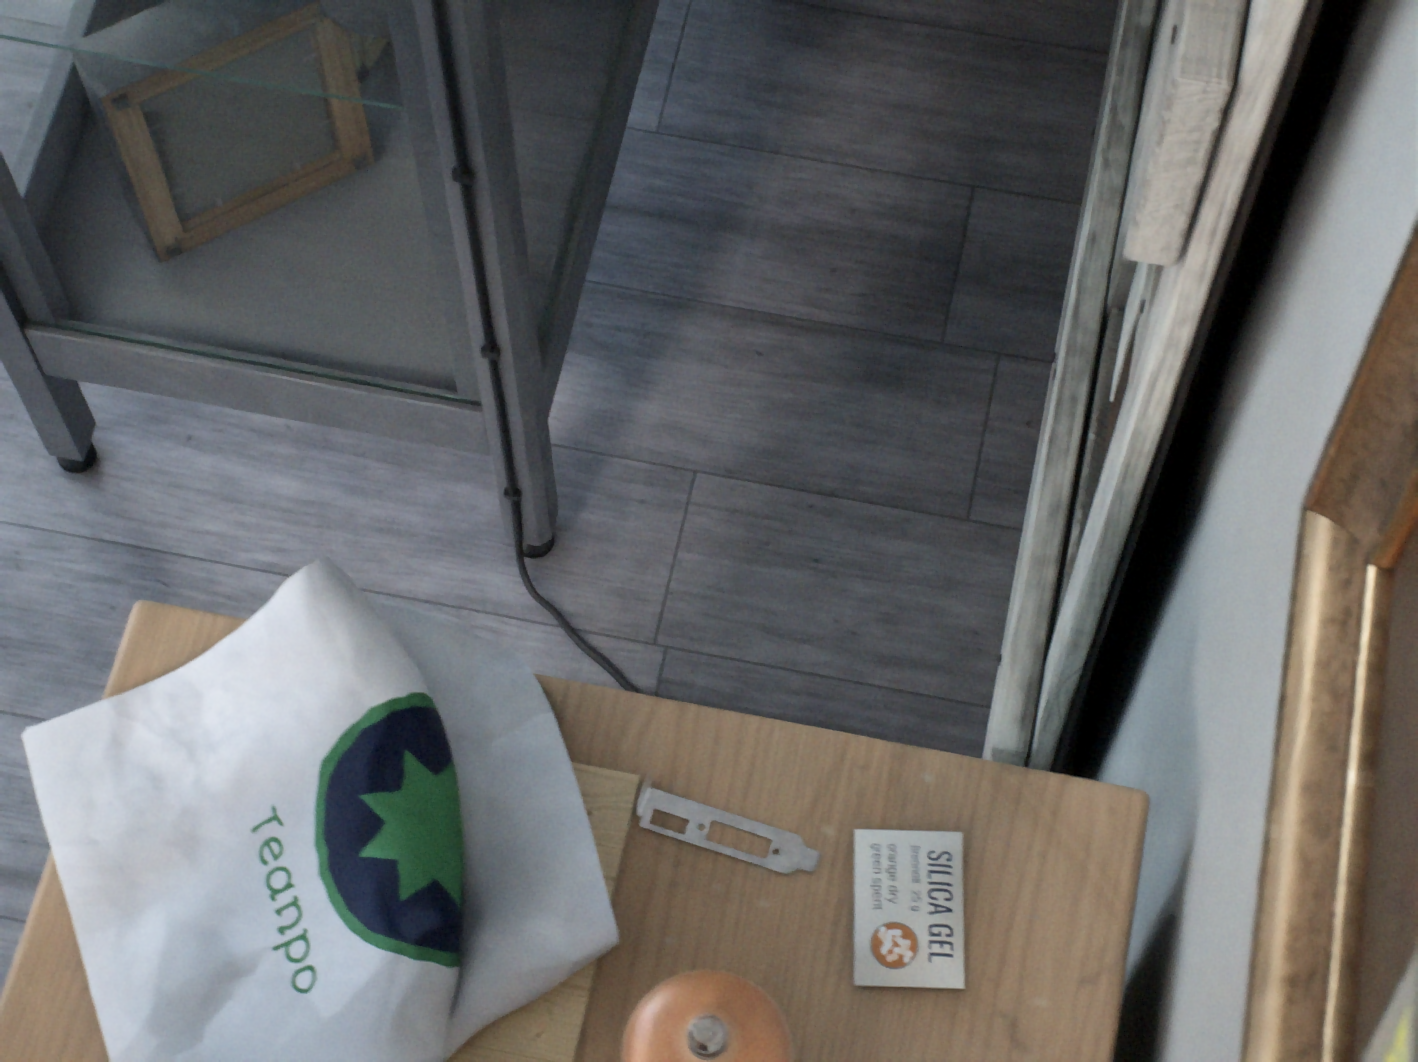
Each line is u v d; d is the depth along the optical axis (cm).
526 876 110.4
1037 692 175.6
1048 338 222.3
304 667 111.1
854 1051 109.5
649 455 217.9
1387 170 94.0
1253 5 106.5
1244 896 94.6
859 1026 109.9
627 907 112.2
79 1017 110.4
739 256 226.0
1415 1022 54.1
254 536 215.0
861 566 213.5
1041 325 222.9
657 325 223.2
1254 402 123.1
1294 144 128.3
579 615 211.8
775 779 114.6
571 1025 109.8
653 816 113.9
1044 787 114.3
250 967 109.2
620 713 115.9
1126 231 179.0
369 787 109.0
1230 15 107.1
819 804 114.1
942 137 231.0
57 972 111.2
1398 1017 55.9
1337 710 67.2
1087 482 179.8
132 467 217.7
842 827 113.6
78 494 216.7
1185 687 129.7
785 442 218.3
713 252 226.2
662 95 233.0
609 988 110.7
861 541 214.4
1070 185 228.8
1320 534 71.3
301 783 110.6
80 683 209.6
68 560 214.2
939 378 220.8
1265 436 115.8
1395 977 57.0
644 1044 90.9
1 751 207.2
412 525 215.3
